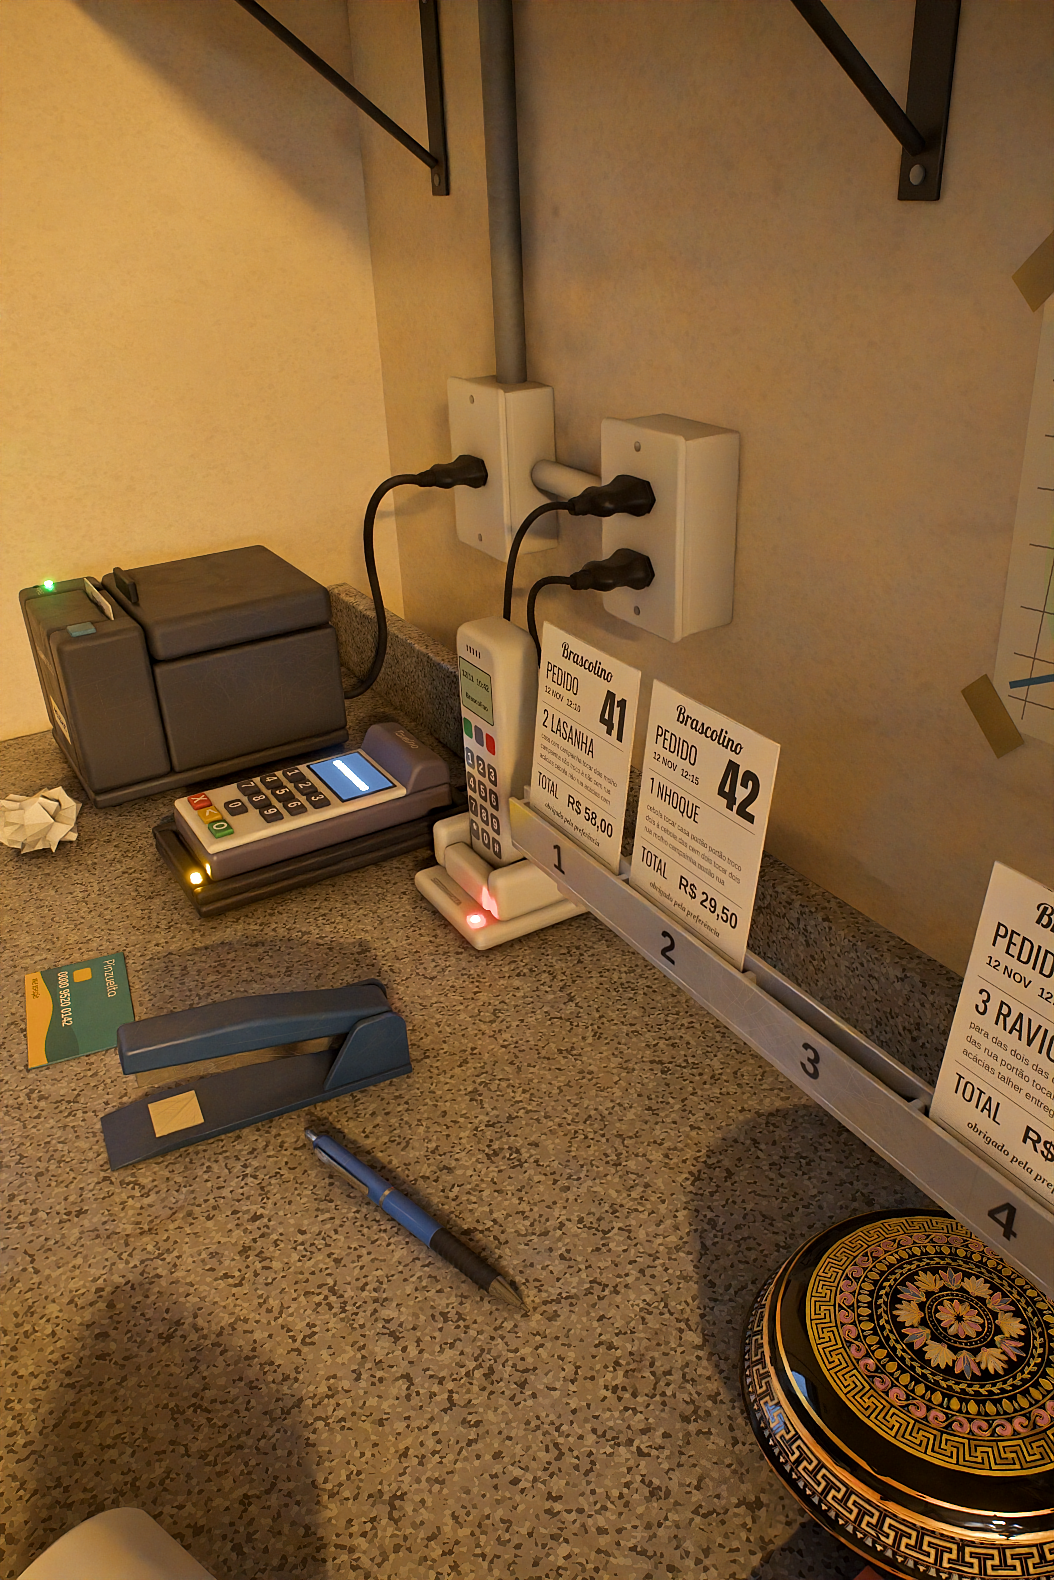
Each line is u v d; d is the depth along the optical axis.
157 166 0.890
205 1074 0.595
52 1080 0.595
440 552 1.036
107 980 0.665
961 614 0.562
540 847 0.582
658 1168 0.528
